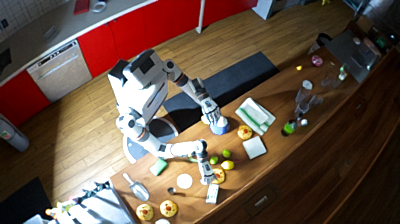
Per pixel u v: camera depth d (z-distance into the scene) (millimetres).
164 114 2718
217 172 1645
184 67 3021
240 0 3200
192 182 1625
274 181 1381
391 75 1920
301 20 3703
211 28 3372
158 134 2331
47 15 2160
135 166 1635
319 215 1300
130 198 1534
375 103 1726
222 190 1617
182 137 1761
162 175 1627
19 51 1919
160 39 2966
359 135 1572
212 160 1661
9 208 1998
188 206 1550
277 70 3134
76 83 2574
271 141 1806
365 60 2353
